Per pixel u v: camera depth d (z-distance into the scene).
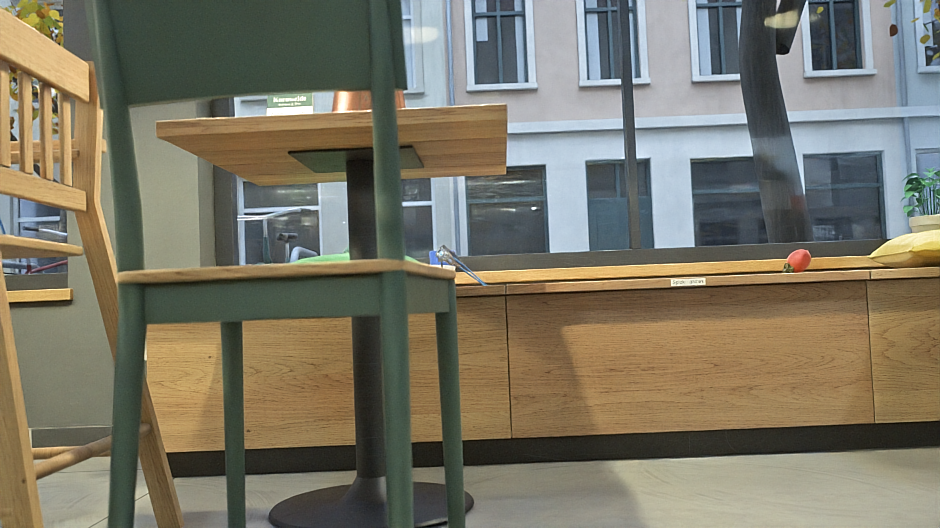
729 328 2.077
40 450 1.555
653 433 2.110
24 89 1.313
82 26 2.556
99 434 2.502
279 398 2.071
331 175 1.907
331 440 2.066
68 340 2.513
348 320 2.080
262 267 0.982
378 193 0.977
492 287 2.058
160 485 1.555
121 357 0.998
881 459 1.971
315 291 0.996
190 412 2.070
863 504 1.568
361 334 1.665
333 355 2.076
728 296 2.081
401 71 0.976
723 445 2.109
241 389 1.354
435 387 2.072
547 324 2.078
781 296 2.080
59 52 1.415
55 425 2.502
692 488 1.755
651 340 2.076
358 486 1.649
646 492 1.736
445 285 1.285
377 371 1.670
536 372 2.073
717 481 1.810
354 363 1.674
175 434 2.068
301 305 0.997
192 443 2.067
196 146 1.517
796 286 2.081
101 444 1.336
